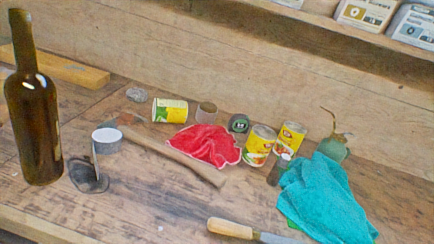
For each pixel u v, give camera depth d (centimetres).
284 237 50.6
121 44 90.5
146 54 90.3
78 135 61.6
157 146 62.8
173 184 56.2
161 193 53.2
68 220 43.1
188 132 74.7
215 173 59.4
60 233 40.9
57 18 91.0
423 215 70.9
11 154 51.6
